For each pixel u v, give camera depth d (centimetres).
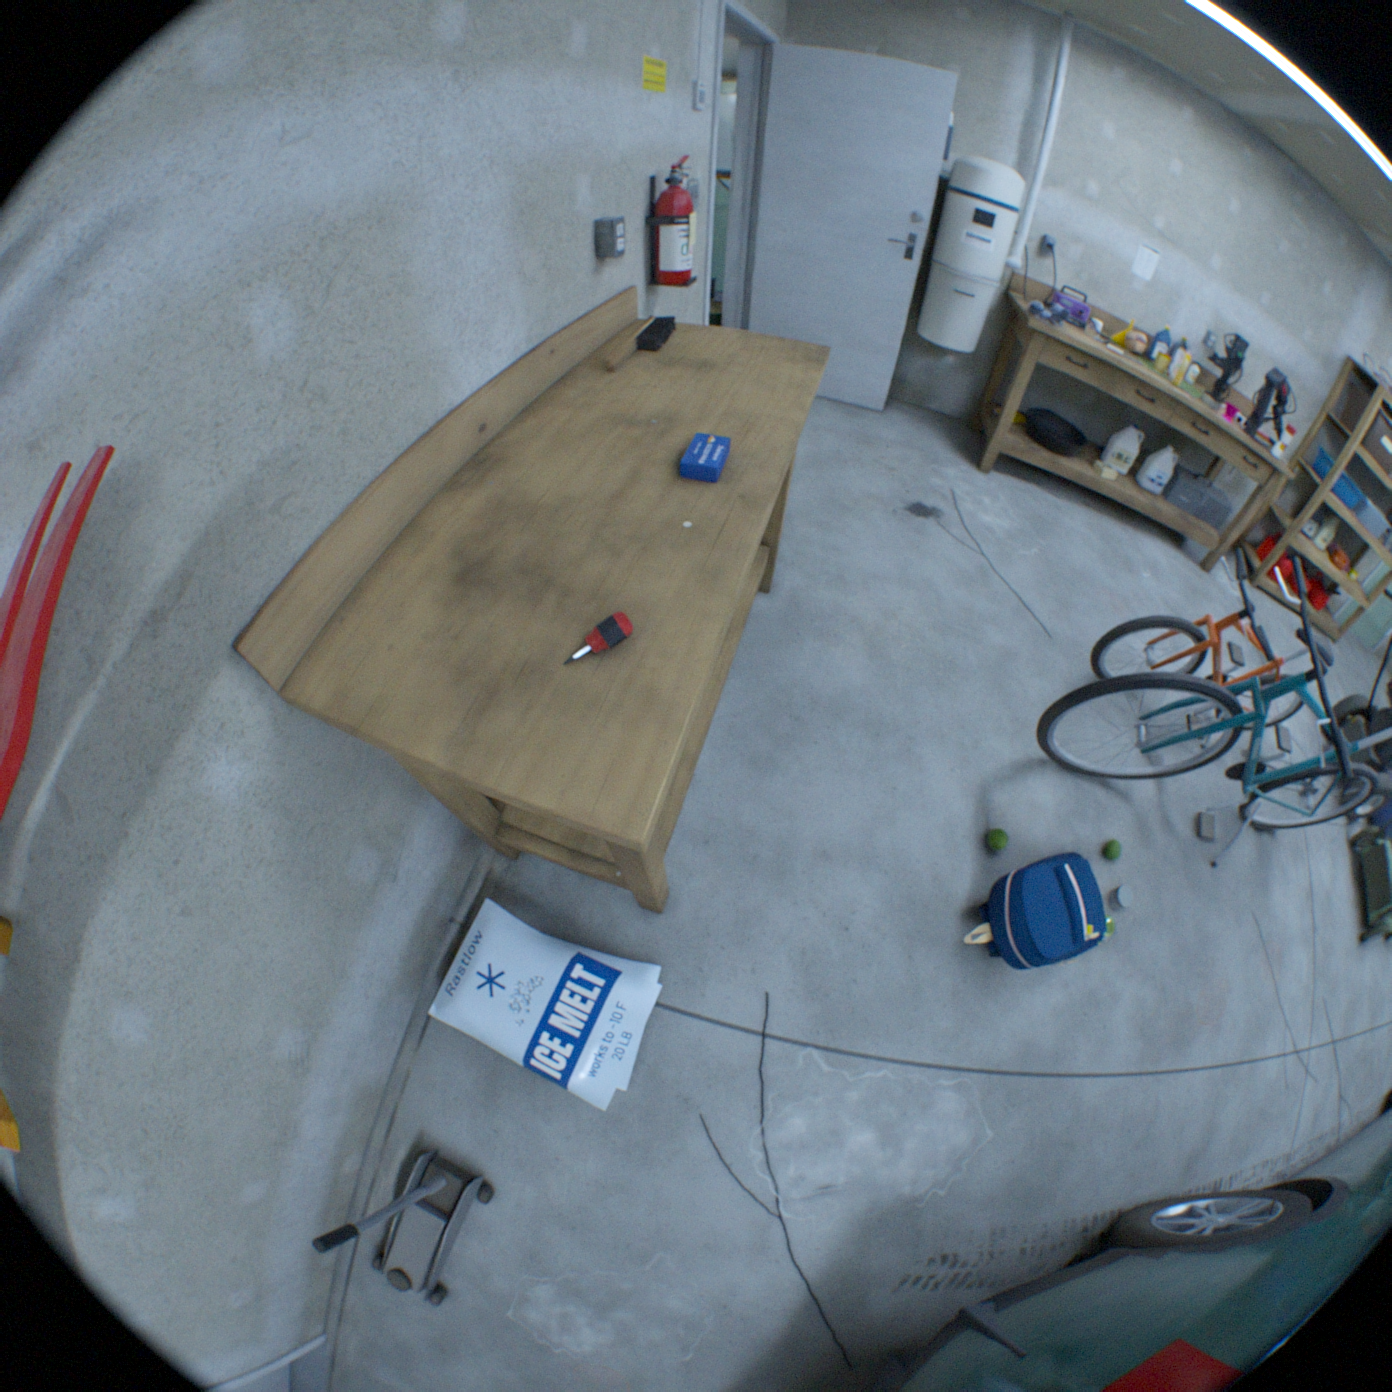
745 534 73.1
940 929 125.9
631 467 81.3
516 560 68.8
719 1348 60.0
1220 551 210.1
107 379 19.8
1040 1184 83.0
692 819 141.0
